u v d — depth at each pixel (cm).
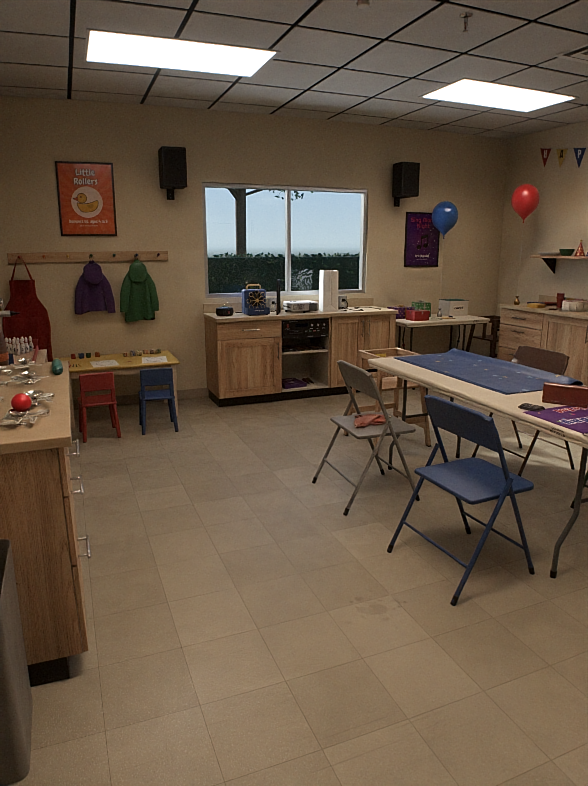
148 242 515.0
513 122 551.0
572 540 282.8
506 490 229.1
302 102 484.3
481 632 214.7
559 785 149.3
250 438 443.3
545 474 368.2
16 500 170.1
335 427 470.2
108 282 501.6
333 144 558.8
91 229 492.5
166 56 362.9
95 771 155.1
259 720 174.1
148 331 533.7
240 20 307.2
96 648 206.4
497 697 182.0
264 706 179.8
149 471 376.8
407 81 421.4
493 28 314.9
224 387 521.9
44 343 495.1
